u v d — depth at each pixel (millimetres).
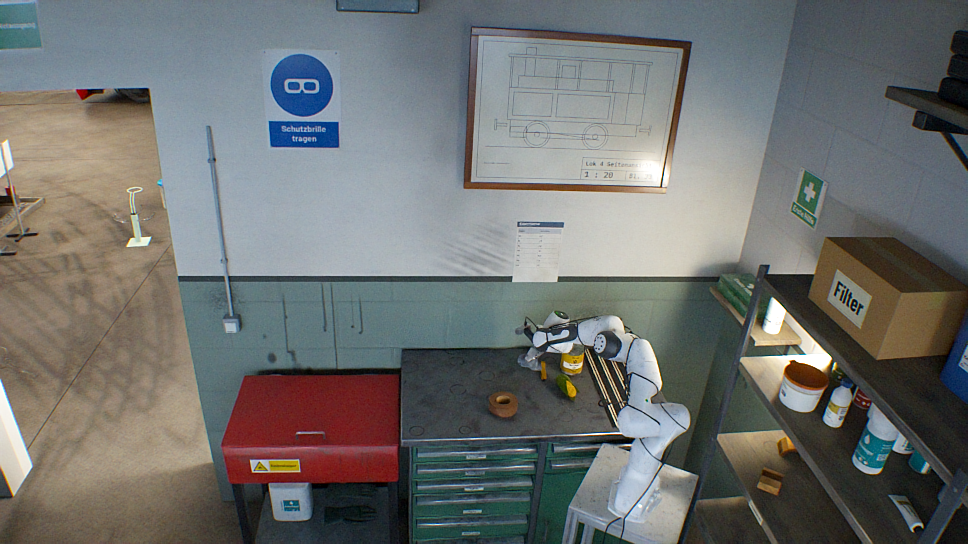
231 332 2893
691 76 2627
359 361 3093
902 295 1522
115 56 2337
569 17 2469
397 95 2539
